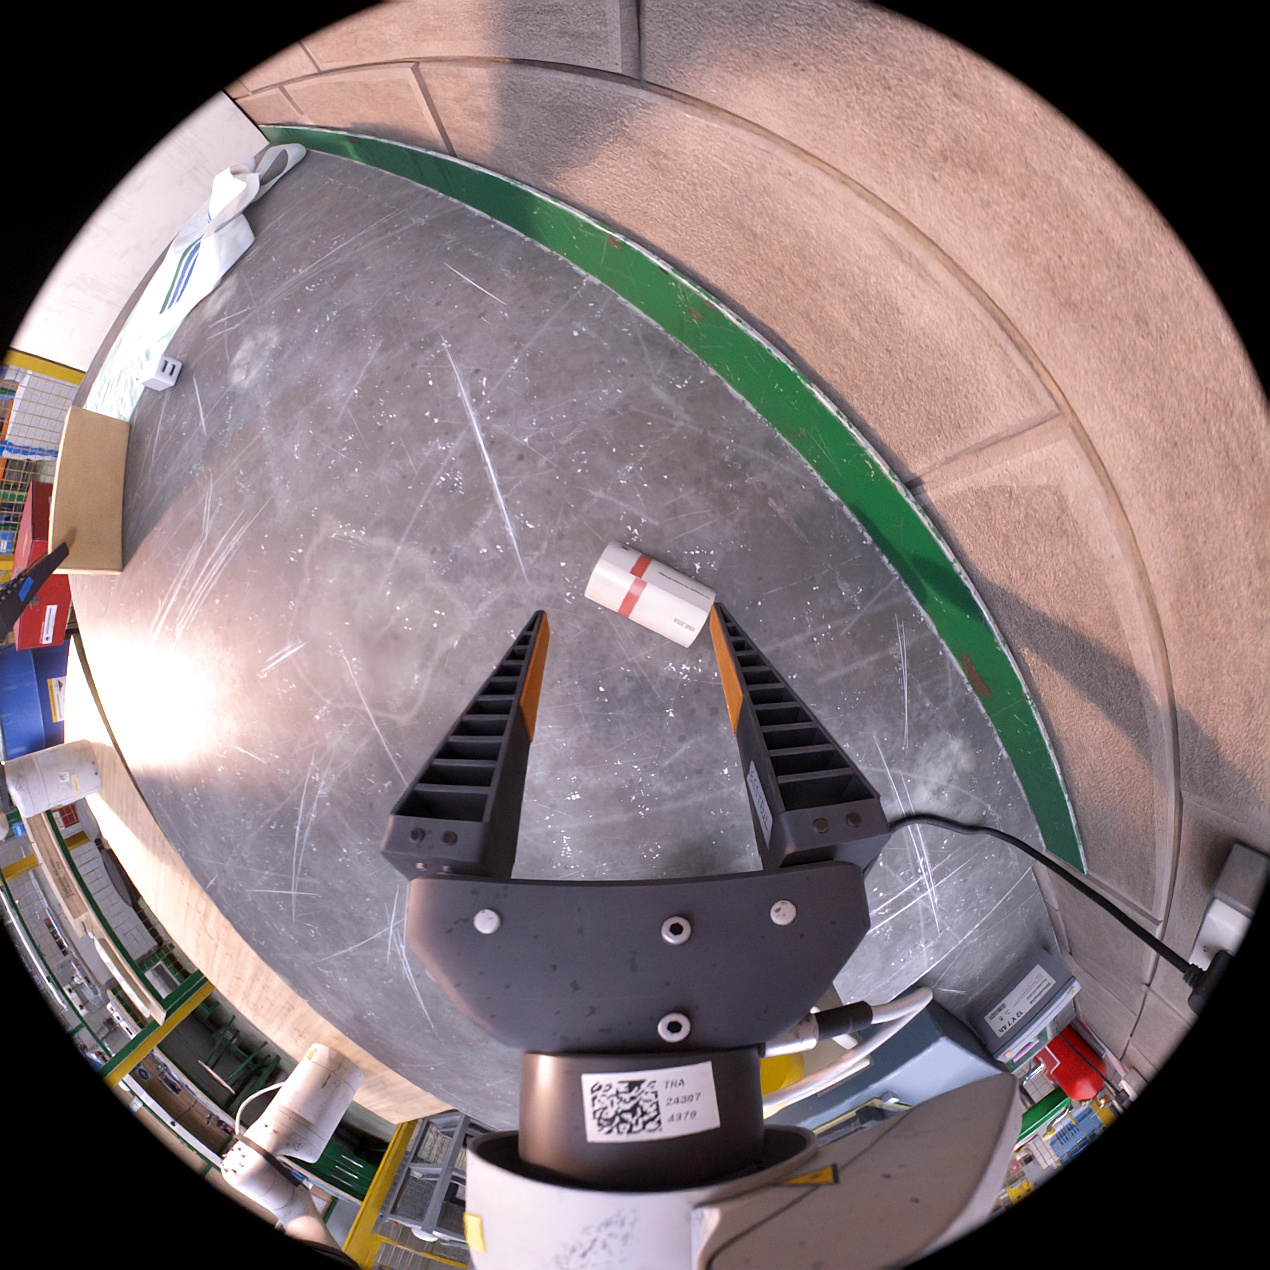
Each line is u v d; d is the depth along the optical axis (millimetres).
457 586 250
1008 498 132
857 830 101
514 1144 57
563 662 252
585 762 256
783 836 104
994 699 224
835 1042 194
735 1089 52
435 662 254
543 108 102
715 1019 63
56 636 703
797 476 240
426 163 183
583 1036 62
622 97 81
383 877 268
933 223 66
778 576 245
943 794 252
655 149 107
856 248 99
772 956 73
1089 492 89
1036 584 145
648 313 229
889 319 117
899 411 155
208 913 332
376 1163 1210
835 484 230
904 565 228
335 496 248
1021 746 220
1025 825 252
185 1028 1115
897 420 160
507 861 120
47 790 199
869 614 245
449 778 131
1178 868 83
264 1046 1394
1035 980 295
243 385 242
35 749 565
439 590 250
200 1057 1014
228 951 337
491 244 230
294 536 251
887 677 247
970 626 204
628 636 250
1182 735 77
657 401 239
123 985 445
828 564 243
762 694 152
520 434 242
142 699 268
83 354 215
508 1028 63
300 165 214
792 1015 63
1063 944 322
